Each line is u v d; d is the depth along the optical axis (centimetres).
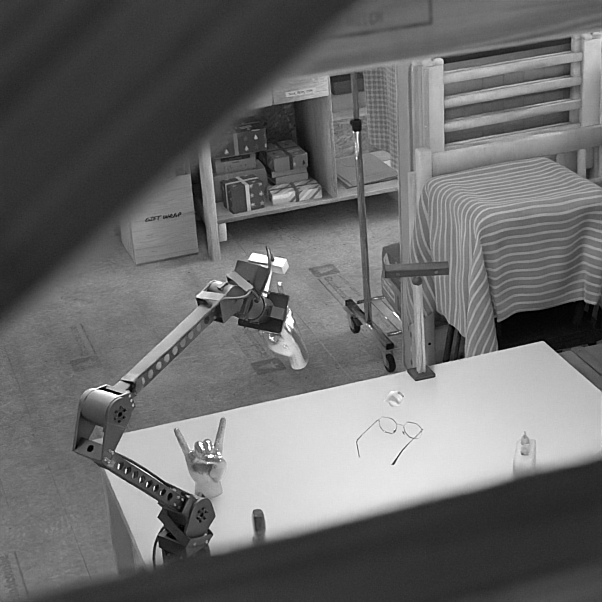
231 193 704.0
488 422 390.2
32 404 591.7
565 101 544.6
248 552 27.6
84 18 19.8
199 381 599.4
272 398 581.9
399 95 537.3
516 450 361.5
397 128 545.6
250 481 372.2
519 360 420.5
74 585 27.0
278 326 337.2
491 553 27.0
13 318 21.1
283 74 21.1
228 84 20.8
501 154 531.5
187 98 20.7
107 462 300.0
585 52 534.4
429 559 27.0
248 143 716.8
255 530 335.8
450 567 26.7
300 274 689.0
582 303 506.6
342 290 669.4
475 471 368.7
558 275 494.3
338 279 680.7
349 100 720.2
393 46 88.0
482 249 482.3
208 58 20.6
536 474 29.3
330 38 21.2
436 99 522.7
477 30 89.3
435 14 88.1
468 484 363.5
